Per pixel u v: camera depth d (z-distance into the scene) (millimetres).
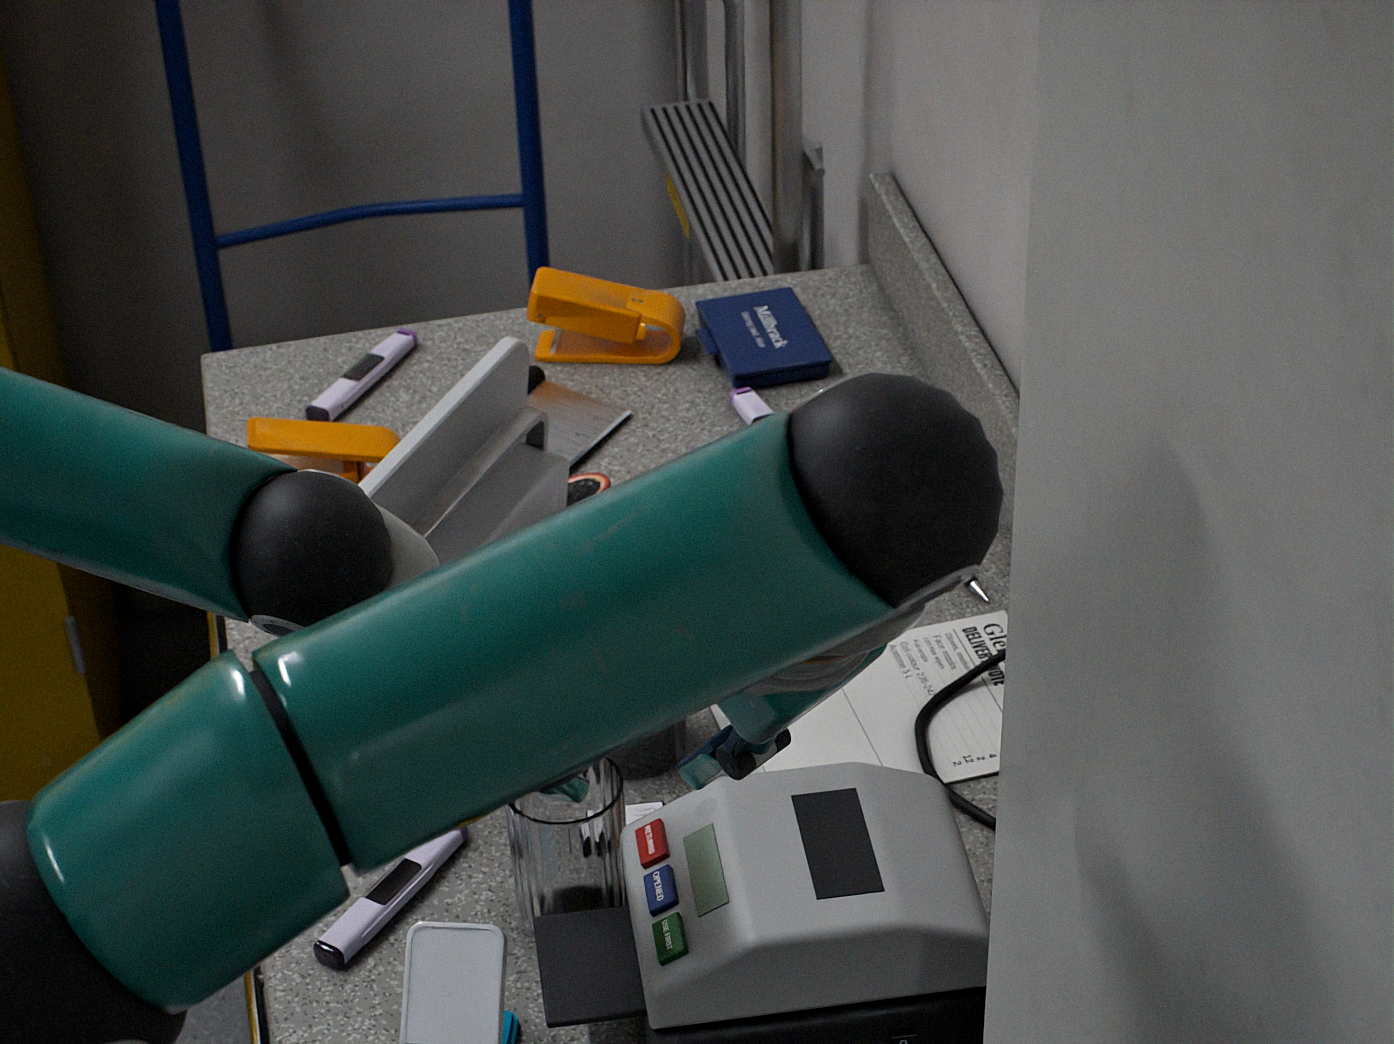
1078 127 805
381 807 683
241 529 1025
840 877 1273
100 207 2745
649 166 2899
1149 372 788
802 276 1962
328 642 688
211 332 2599
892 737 1537
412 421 1803
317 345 1884
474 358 1868
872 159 1988
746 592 708
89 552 1006
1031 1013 1064
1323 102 628
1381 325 623
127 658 3033
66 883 674
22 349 2423
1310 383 672
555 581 696
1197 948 847
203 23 2636
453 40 2730
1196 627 791
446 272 2921
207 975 693
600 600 696
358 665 682
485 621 690
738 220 2111
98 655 2758
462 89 2772
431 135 2800
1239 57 672
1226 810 796
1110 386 825
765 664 726
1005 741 1025
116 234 2773
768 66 2323
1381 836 684
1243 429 723
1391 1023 700
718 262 2057
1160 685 834
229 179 2767
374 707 678
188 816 669
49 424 990
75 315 2825
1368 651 669
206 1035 2564
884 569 729
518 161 2851
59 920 676
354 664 682
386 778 681
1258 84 664
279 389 1837
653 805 1472
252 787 667
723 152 2207
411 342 1871
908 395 731
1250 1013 808
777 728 856
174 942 679
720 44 2540
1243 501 734
